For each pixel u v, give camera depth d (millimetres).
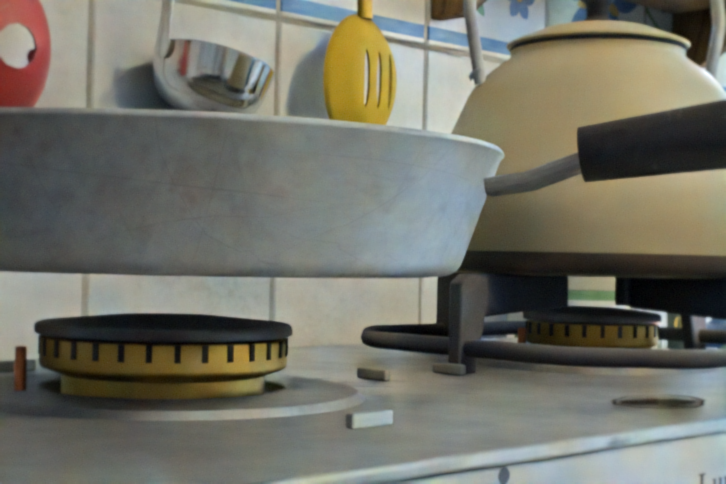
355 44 908
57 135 371
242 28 903
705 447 451
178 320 469
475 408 471
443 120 1050
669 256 600
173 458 341
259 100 825
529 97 631
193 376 451
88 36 818
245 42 905
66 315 806
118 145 371
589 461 403
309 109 948
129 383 456
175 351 448
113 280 830
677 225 600
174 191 377
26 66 717
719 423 454
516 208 611
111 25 828
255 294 913
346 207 399
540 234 606
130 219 378
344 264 407
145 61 847
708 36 1253
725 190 613
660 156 430
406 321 1021
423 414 449
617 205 597
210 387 462
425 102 1037
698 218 603
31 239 382
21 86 718
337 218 399
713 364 571
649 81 622
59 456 340
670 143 428
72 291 809
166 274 389
